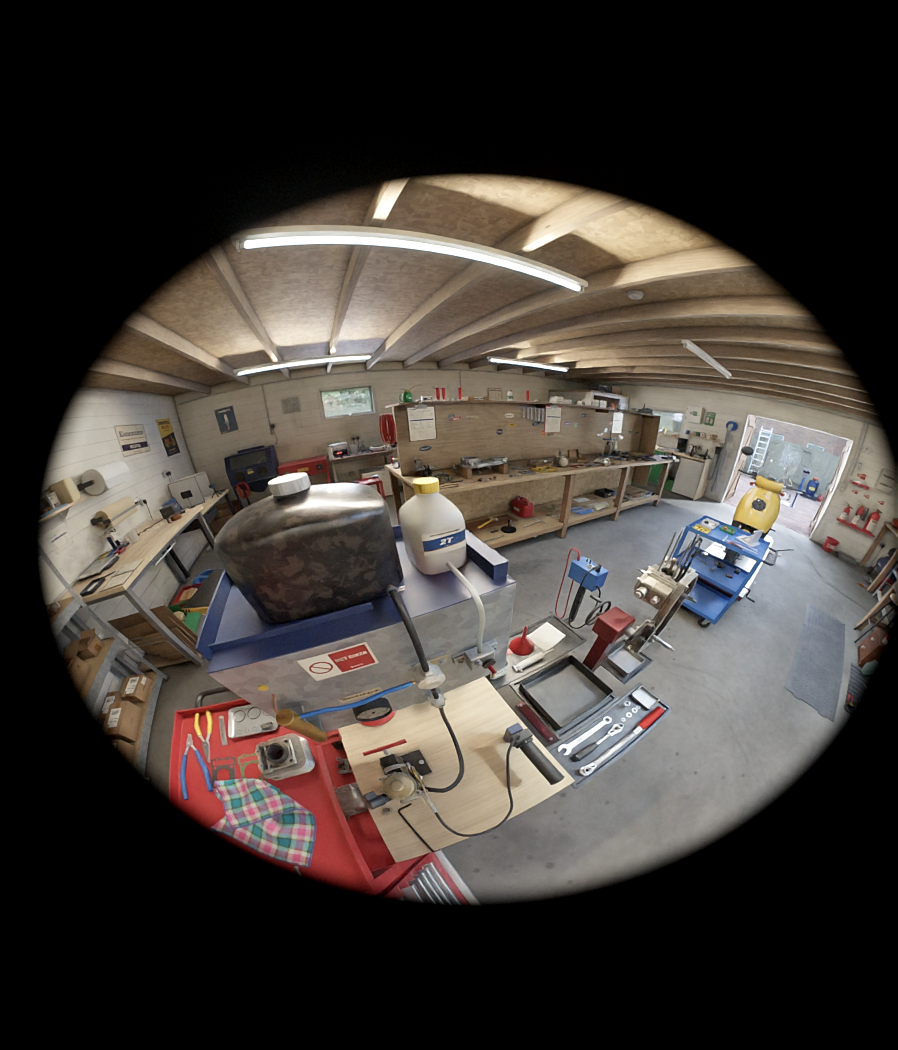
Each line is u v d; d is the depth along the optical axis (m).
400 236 0.494
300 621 0.286
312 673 0.284
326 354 2.558
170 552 2.024
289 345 1.898
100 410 0.991
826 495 2.540
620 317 1.358
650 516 3.449
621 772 0.814
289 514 0.250
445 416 2.198
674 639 1.531
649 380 4.094
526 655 0.965
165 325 0.693
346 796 0.479
